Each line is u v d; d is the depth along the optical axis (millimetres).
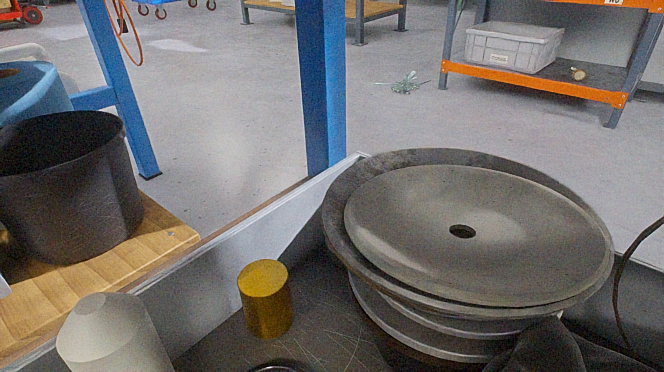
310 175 742
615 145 1607
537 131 1734
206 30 3719
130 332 276
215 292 432
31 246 538
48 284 532
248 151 1648
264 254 475
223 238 416
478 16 2290
